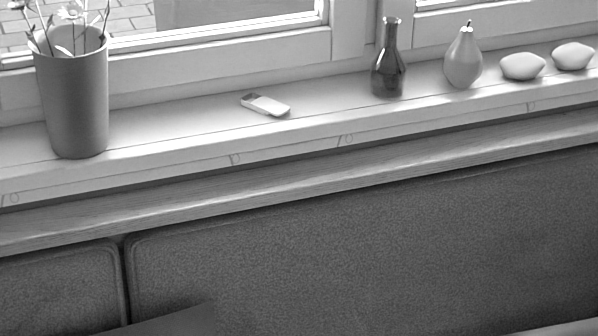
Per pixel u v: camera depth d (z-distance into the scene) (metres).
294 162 1.679
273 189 1.611
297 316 1.725
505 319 1.893
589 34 1.923
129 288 1.612
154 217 1.552
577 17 1.864
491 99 1.727
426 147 1.725
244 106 1.675
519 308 1.895
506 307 1.884
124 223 1.538
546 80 1.769
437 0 1.772
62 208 1.558
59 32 1.519
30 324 1.555
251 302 1.682
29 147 1.558
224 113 1.655
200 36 1.639
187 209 1.566
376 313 1.793
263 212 1.635
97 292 1.578
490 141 1.744
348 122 1.648
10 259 1.520
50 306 1.555
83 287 1.564
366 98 1.705
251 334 1.704
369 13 1.734
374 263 1.745
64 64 1.438
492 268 1.841
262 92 1.717
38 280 1.534
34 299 1.542
